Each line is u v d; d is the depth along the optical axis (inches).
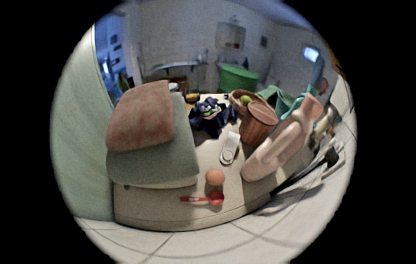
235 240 2.91
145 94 7.65
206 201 8.67
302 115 3.94
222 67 46.52
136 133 5.66
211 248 2.58
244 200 8.55
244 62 66.01
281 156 6.53
